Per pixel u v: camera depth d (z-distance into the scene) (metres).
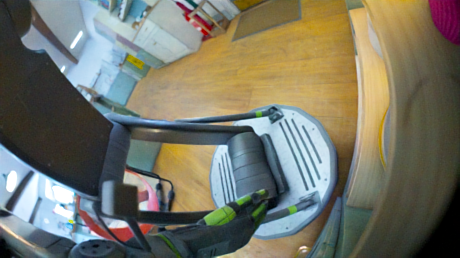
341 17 0.675
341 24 0.664
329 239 0.078
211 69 1.566
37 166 0.103
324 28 0.759
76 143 0.208
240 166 0.392
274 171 0.381
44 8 1.244
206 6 1.787
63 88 0.209
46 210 2.244
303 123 0.425
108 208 0.059
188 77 1.907
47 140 0.142
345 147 0.437
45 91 0.162
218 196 0.504
